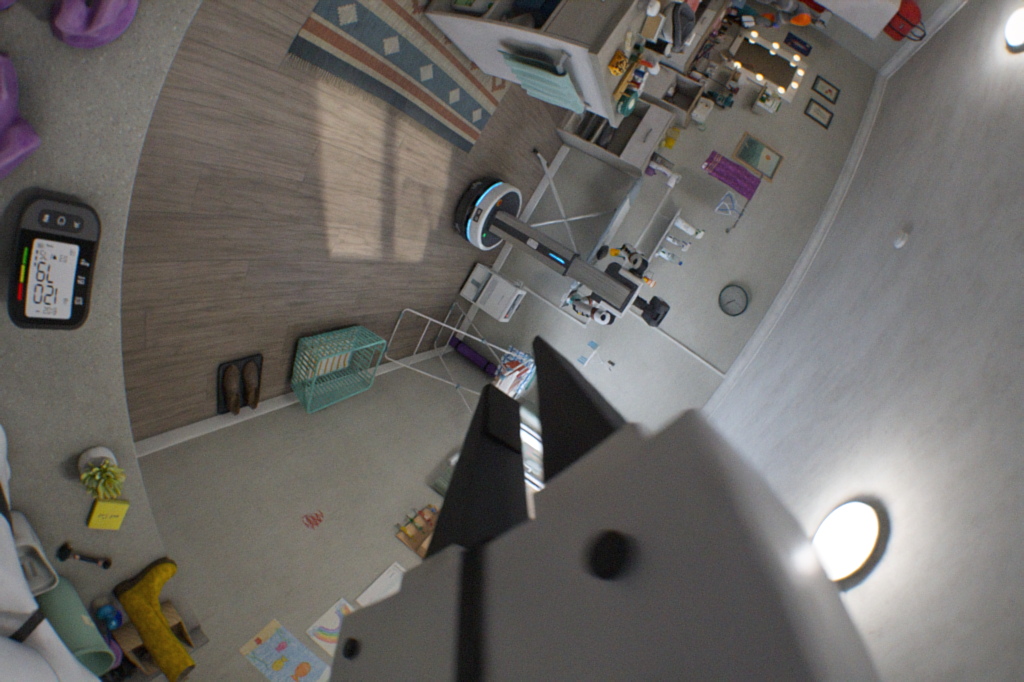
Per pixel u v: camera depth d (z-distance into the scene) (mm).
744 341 2930
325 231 1545
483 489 108
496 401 150
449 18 1055
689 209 2926
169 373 1057
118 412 295
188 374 1164
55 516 170
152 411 1017
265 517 1207
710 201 2850
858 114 2128
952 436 588
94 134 134
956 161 825
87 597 208
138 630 268
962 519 408
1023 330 376
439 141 1835
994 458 380
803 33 2123
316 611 997
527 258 3482
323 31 852
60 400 189
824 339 1799
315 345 1889
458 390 2966
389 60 1189
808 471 1310
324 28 845
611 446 64
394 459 2027
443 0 1047
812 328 2028
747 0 2241
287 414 1798
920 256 1076
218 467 1229
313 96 1029
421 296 2752
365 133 1379
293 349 1785
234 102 770
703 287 2992
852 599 633
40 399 154
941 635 256
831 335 1734
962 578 303
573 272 2298
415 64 1315
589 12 885
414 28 1153
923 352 888
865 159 2060
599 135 2776
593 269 2241
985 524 319
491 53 1290
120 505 310
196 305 1073
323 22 823
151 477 919
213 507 1060
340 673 56
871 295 1450
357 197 1597
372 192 1665
